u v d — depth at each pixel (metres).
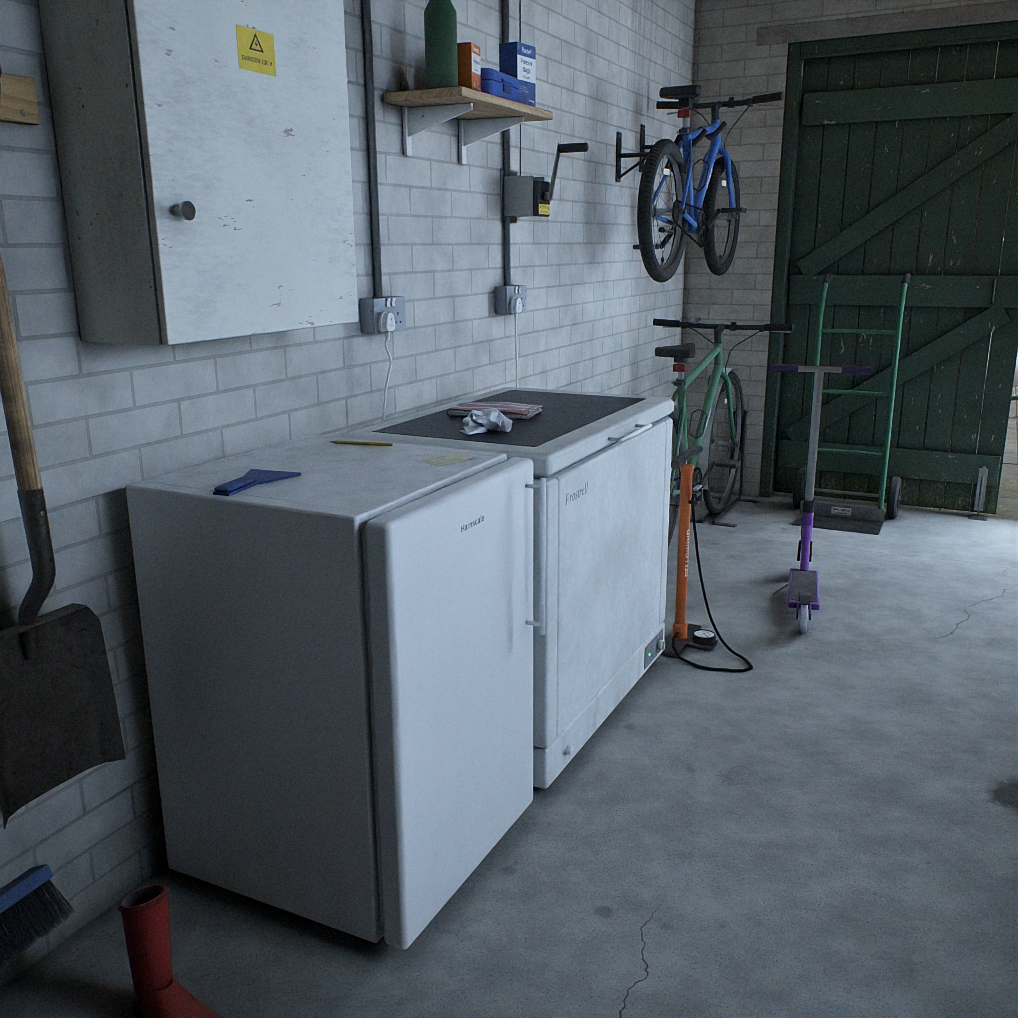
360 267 2.448
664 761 2.469
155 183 1.574
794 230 4.711
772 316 4.789
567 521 2.197
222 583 1.733
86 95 1.583
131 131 1.559
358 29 2.335
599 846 2.123
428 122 2.515
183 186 1.628
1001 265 4.359
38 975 1.763
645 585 2.788
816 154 4.588
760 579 3.798
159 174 1.580
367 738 1.672
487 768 1.972
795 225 4.704
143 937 1.597
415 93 2.386
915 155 4.406
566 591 2.240
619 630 2.621
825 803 2.281
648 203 3.381
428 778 1.750
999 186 4.291
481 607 1.865
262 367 2.162
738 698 2.807
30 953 1.781
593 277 3.844
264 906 1.939
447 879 1.865
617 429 2.416
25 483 1.540
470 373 3.026
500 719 2.002
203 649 1.796
